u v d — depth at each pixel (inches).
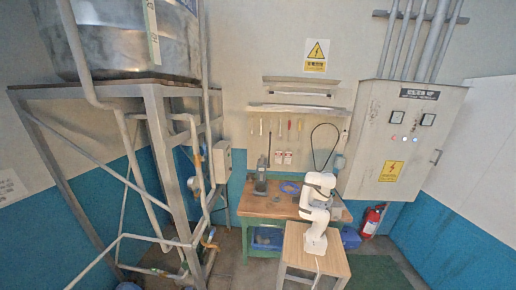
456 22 37.87
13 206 24.96
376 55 44.32
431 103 40.39
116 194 47.36
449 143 47.54
